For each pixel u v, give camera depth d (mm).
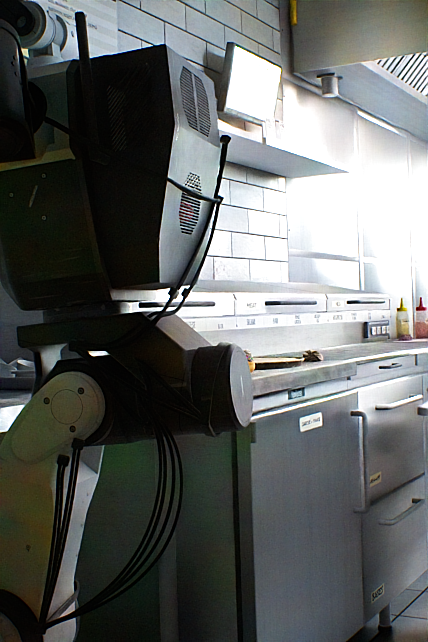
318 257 4478
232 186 3730
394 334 5455
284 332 3143
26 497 1227
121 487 2137
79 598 2202
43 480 1208
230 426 1185
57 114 1137
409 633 2963
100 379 1191
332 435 2386
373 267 5167
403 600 3306
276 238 4077
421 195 6018
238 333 2852
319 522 2298
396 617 3130
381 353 2893
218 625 2021
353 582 2491
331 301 3520
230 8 3759
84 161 1144
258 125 3815
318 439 2305
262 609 2012
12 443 1210
